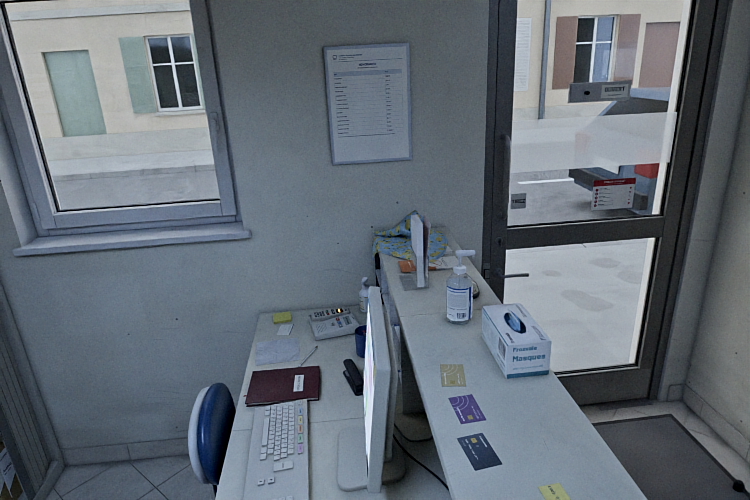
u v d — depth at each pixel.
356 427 1.469
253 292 2.177
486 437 0.955
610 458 0.889
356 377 1.646
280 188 2.028
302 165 2.004
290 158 1.989
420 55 1.900
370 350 1.224
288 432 1.446
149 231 2.121
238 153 1.962
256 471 1.326
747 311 2.158
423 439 1.423
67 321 2.139
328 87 1.897
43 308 2.107
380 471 1.130
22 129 1.946
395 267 1.754
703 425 2.442
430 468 1.328
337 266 2.172
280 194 2.036
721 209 2.260
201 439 1.371
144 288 2.121
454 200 2.119
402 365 1.473
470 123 2.011
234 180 2.122
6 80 1.879
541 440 0.940
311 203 2.062
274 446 1.406
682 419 2.491
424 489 1.264
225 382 2.322
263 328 2.081
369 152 2.000
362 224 2.116
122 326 2.172
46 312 2.115
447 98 1.967
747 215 2.119
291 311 2.211
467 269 1.707
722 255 2.278
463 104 1.981
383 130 1.974
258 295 2.184
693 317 2.457
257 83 1.878
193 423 1.408
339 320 2.039
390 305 1.681
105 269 2.074
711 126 2.115
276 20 1.809
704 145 2.163
